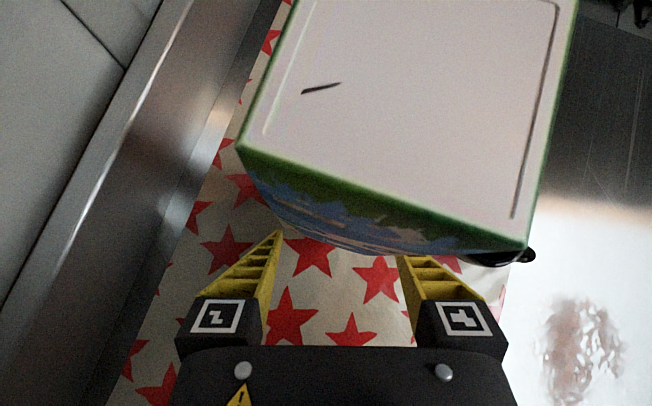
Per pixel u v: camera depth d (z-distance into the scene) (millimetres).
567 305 310
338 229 121
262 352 112
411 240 97
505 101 76
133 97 210
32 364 194
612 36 374
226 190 302
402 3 78
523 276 312
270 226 300
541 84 78
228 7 280
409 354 111
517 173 73
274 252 185
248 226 297
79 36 179
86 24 178
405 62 76
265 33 338
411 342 291
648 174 344
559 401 293
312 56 74
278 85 71
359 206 77
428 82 75
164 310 279
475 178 72
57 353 213
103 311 250
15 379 184
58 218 192
